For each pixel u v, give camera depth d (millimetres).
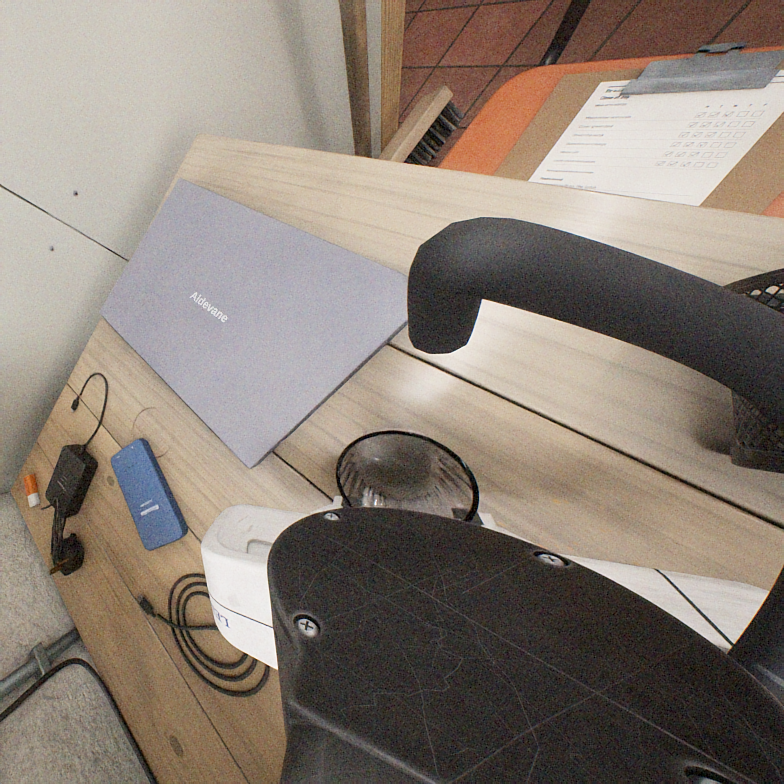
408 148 697
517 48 750
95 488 480
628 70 373
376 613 51
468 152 458
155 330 403
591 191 206
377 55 584
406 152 700
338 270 276
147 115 390
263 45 430
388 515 76
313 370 281
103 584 452
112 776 398
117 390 468
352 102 527
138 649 403
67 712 429
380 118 717
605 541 191
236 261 339
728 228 174
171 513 371
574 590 50
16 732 389
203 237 368
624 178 368
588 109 389
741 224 172
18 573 555
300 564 64
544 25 725
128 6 315
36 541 566
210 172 396
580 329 204
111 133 377
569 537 199
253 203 356
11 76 292
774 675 51
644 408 186
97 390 496
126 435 449
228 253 346
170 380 381
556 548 202
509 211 228
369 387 272
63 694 443
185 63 381
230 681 323
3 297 416
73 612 487
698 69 338
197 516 366
